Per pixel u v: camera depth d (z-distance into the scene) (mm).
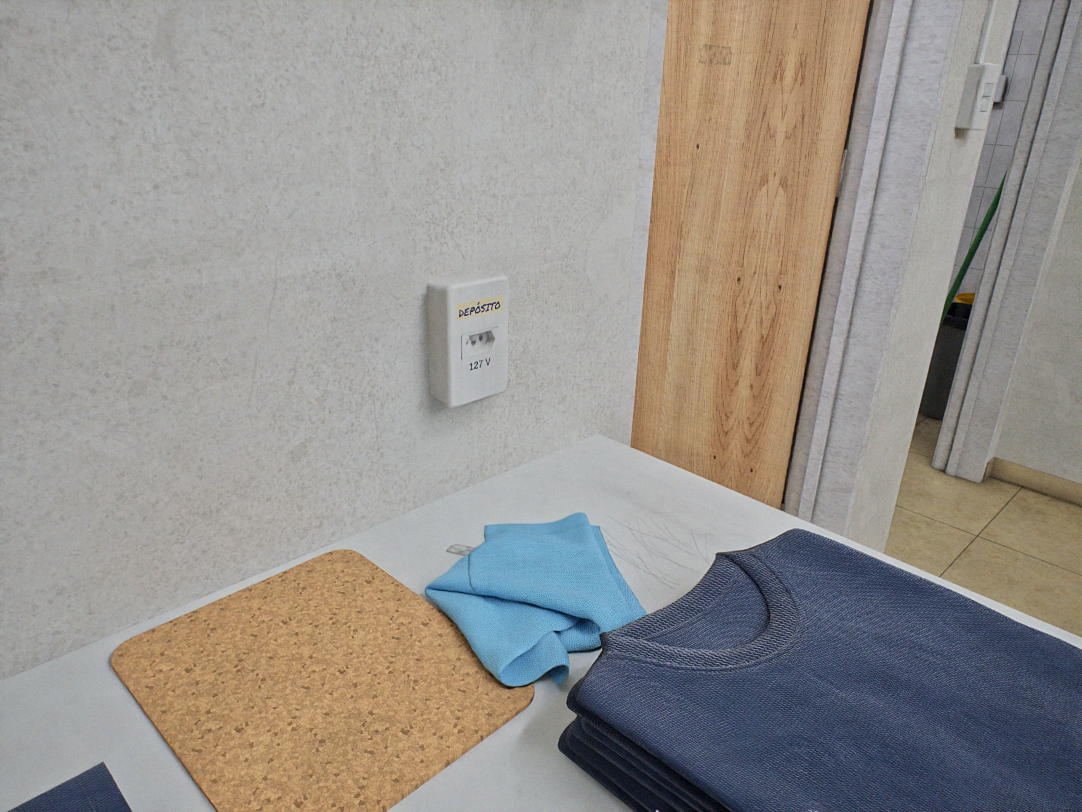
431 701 523
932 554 2183
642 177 864
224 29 512
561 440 903
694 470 1920
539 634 565
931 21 1358
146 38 481
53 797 443
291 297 604
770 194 1598
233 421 600
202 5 498
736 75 1577
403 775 466
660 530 743
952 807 394
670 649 505
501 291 717
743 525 757
